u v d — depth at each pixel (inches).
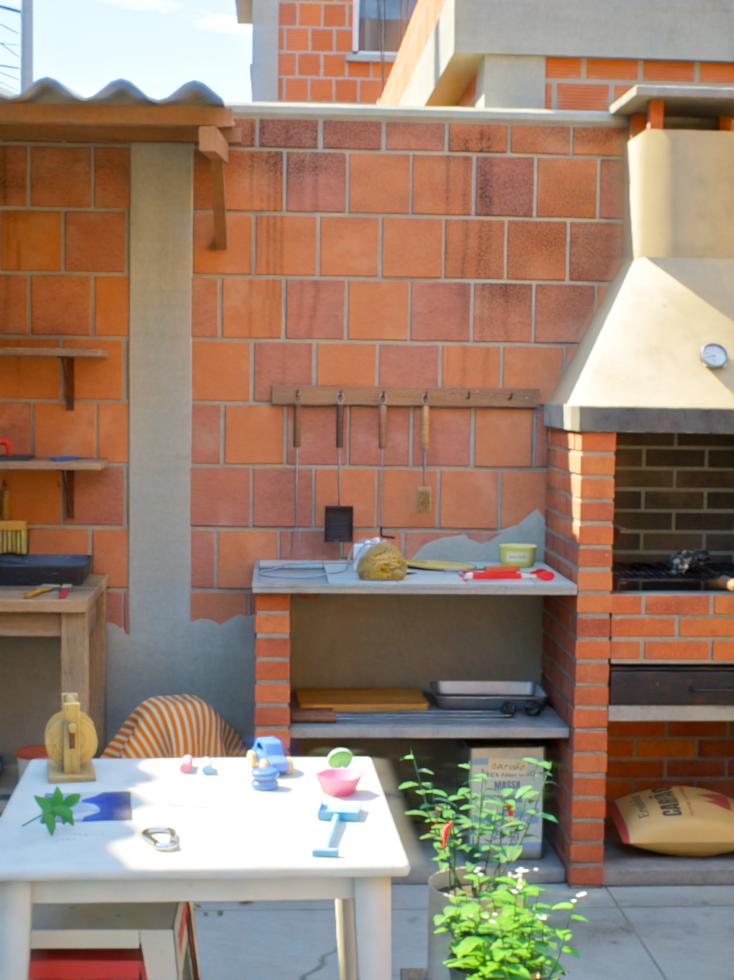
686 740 191.33
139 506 188.71
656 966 150.81
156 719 178.15
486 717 178.90
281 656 170.58
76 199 185.60
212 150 146.58
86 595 170.48
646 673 171.92
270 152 186.48
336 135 186.80
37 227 185.49
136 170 185.51
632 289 176.23
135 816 105.08
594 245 189.85
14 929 94.98
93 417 187.64
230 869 94.82
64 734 113.92
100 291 186.63
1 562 184.42
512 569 181.21
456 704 182.38
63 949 102.63
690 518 189.09
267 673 170.62
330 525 188.37
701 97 175.48
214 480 189.17
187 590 189.88
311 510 190.25
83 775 113.91
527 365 190.54
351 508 187.69
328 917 163.36
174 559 189.48
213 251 186.95
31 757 175.48
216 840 99.89
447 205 188.35
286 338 188.54
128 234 186.49
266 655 170.45
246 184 186.60
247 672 191.09
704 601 171.92
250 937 157.13
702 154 177.76
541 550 192.17
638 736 190.78
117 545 189.15
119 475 188.50
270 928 159.82
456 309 189.45
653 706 172.55
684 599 171.76
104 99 148.46
